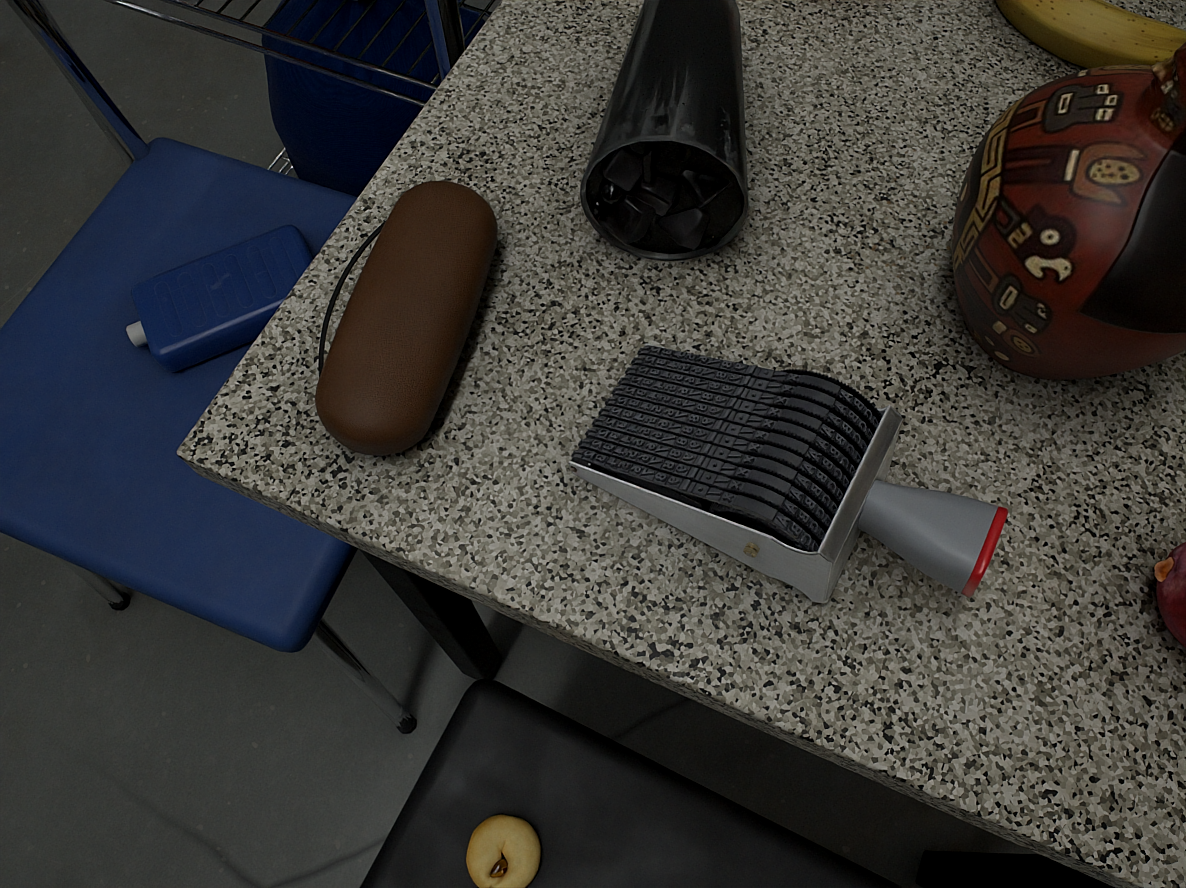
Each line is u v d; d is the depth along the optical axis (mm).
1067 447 438
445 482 429
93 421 755
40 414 758
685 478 387
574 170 516
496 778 630
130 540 708
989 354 455
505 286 480
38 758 1064
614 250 491
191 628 1135
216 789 1050
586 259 488
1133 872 354
